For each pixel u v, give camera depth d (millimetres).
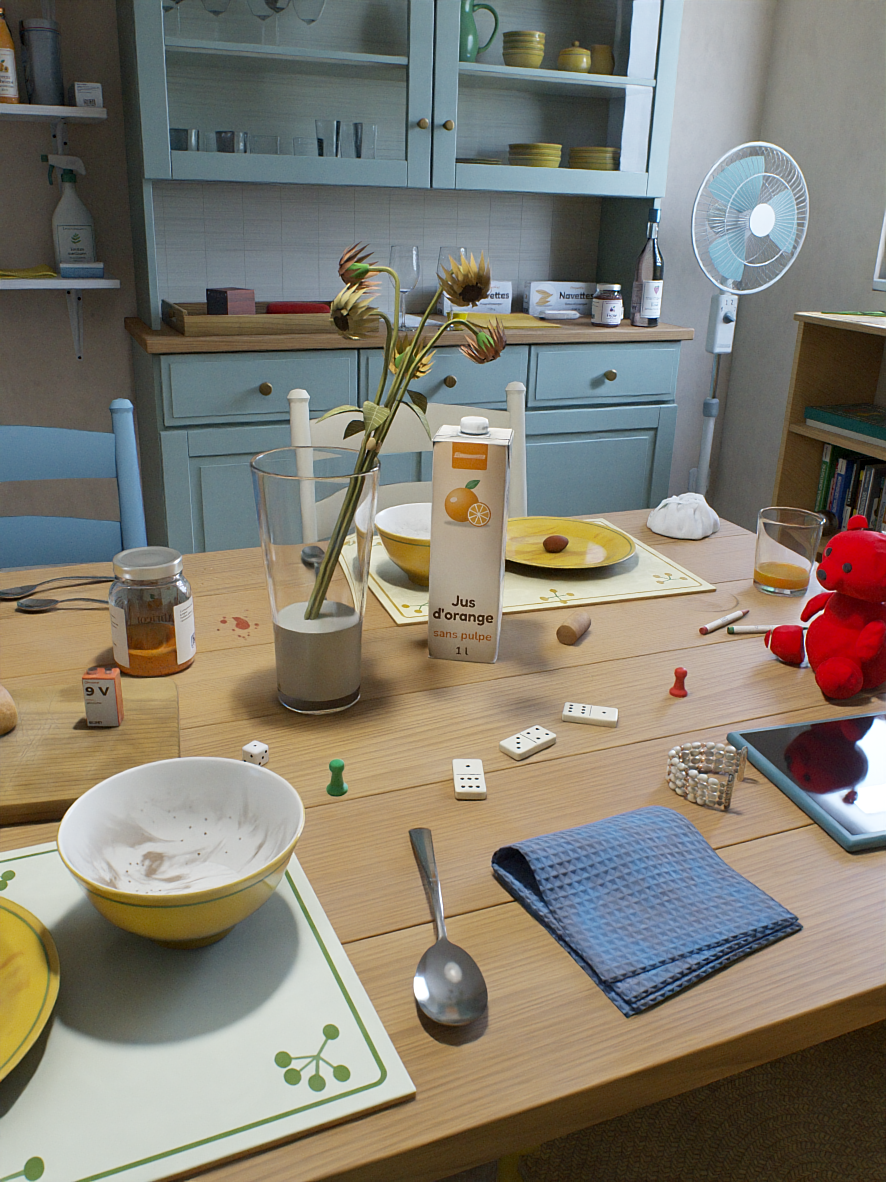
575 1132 849
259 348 2244
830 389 2667
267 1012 550
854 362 2667
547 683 953
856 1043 950
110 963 581
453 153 2408
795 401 2635
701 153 3006
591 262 2972
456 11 2295
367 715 883
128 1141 471
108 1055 518
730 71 2949
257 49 2167
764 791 786
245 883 547
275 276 2636
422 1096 507
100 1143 469
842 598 956
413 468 2516
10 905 596
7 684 916
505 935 622
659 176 2637
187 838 654
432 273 2797
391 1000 568
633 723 884
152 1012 547
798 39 2867
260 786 650
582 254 2952
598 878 653
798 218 2954
